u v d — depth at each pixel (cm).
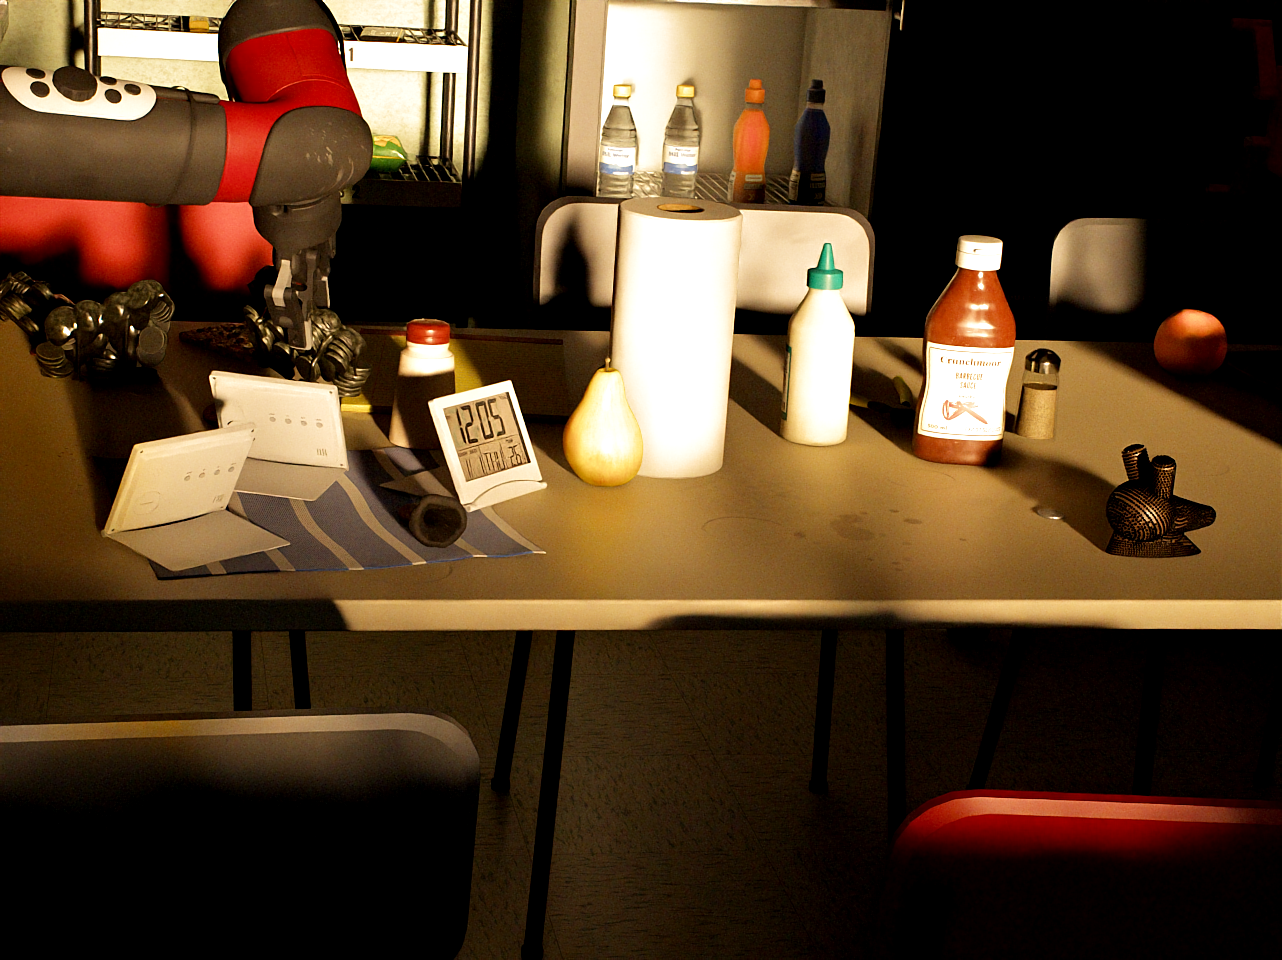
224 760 138.2
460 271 440.8
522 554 189.3
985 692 371.6
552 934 287.3
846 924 294.9
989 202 456.9
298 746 138.9
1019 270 462.5
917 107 484.2
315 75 186.9
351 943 146.1
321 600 176.6
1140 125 494.1
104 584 176.5
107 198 178.8
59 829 137.9
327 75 187.5
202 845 140.5
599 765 335.2
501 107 468.7
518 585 182.3
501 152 471.5
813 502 207.6
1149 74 491.1
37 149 172.9
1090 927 138.1
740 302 304.3
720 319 208.6
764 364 253.0
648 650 378.8
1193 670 387.1
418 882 144.3
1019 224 459.3
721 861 309.1
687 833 316.3
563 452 216.9
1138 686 378.6
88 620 173.6
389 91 463.8
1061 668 383.8
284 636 374.0
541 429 223.6
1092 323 310.8
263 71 188.1
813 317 221.1
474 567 185.6
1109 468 224.0
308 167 183.5
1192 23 489.4
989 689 372.9
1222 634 404.3
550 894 297.1
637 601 181.1
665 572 187.5
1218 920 138.4
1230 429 240.3
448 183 435.1
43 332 239.5
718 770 336.4
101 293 302.3
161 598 174.6
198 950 143.9
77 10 448.8
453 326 443.6
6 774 135.5
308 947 145.6
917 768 341.8
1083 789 338.9
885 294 429.3
